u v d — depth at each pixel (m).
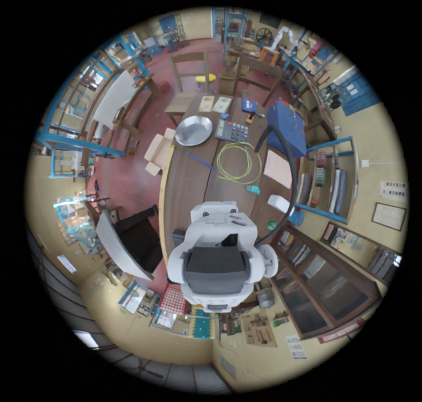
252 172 0.296
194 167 0.292
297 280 0.396
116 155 0.719
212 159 0.286
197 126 0.251
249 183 0.305
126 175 0.977
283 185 0.303
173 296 0.586
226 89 0.553
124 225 0.484
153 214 1.040
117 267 1.951
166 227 0.345
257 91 0.609
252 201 0.320
